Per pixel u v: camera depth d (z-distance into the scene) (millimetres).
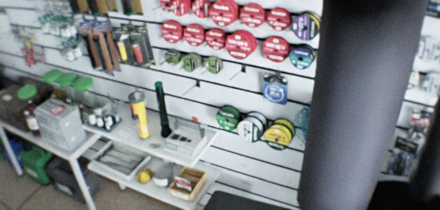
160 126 1664
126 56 1538
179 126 1659
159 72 1595
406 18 62
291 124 1305
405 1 60
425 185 100
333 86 76
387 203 116
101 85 1830
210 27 1356
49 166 2135
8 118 1924
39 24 1820
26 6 1797
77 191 2063
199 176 1657
